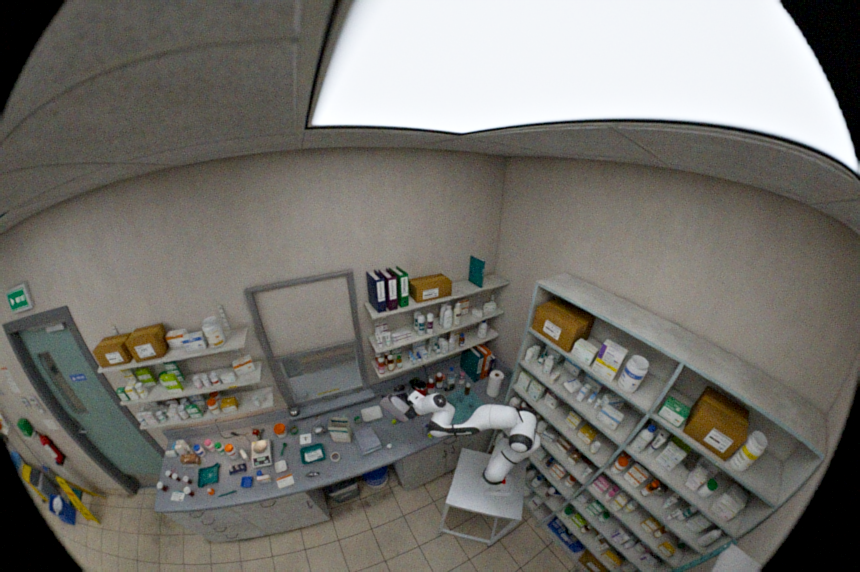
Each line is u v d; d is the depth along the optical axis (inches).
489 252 77.52
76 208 22.88
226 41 5.63
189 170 34.85
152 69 4.99
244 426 57.87
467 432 38.80
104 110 5.57
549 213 58.31
